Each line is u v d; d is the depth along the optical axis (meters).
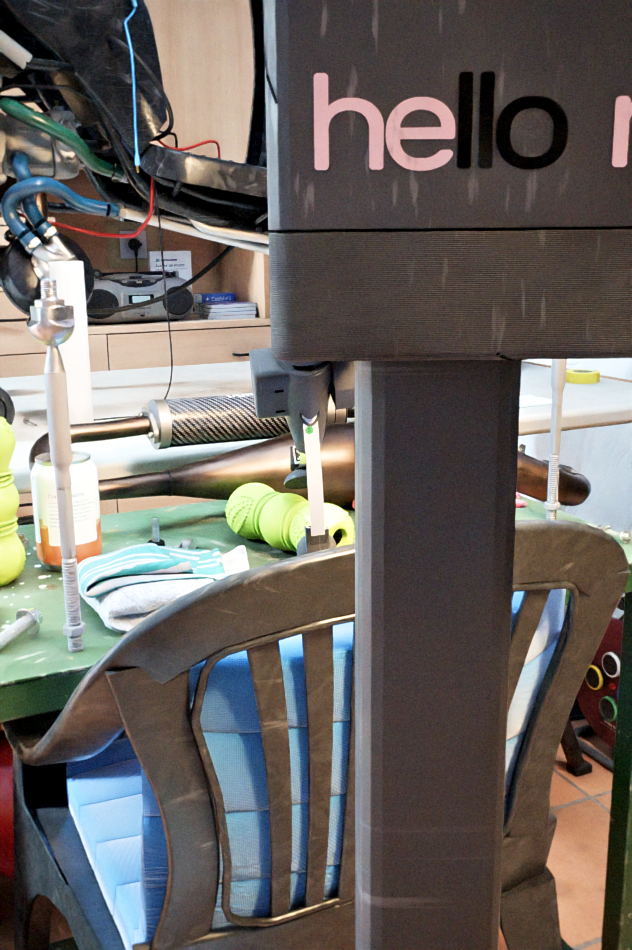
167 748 0.696
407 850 0.253
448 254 0.200
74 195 1.427
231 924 0.809
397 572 0.235
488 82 0.192
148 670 0.663
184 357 2.743
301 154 0.196
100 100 1.372
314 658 0.702
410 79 0.192
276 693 0.705
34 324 0.732
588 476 2.279
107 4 1.338
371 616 0.238
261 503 1.051
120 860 0.944
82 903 0.926
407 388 0.224
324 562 0.667
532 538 0.743
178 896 0.756
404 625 0.238
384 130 0.195
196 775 0.716
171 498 2.816
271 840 0.765
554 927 0.963
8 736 0.832
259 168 1.466
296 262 0.201
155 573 0.858
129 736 0.680
